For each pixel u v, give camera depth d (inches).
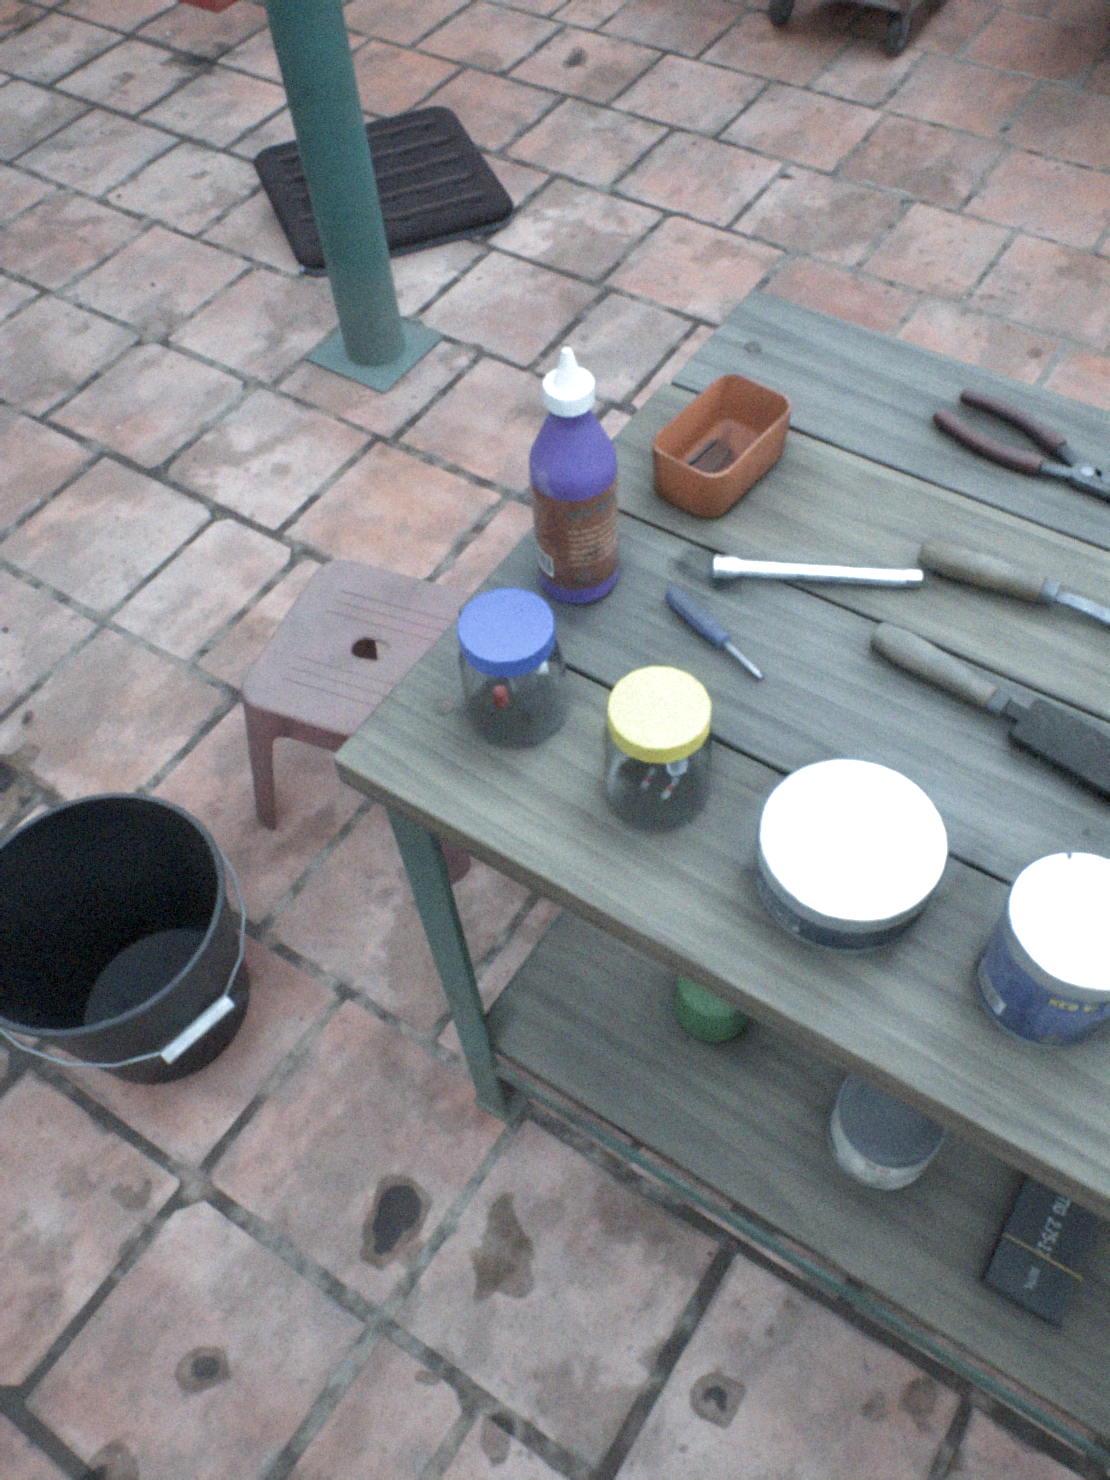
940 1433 48.20
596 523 32.50
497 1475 48.04
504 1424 49.10
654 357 86.26
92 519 79.45
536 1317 51.22
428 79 109.60
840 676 33.23
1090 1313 43.26
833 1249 44.84
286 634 59.72
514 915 61.94
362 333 84.35
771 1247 46.29
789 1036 28.63
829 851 28.02
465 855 62.53
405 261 94.05
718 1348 50.24
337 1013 59.27
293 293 92.38
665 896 29.68
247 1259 53.04
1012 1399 42.78
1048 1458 47.54
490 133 103.98
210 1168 55.41
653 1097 48.33
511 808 31.30
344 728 56.32
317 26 67.85
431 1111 56.34
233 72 111.81
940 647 33.74
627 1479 47.75
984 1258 44.44
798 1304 51.05
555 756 32.15
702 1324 50.77
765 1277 51.70
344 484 80.28
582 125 104.05
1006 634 33.82
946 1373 49.43
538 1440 48.73
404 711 33.21
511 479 79.83
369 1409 49.54
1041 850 29.94
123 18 118.71
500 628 30.03
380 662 58.56
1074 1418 41.78
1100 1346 42.65
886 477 37.50
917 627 34.10
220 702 70.46
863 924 27.09
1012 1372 42.32
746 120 103.41
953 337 86.08
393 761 32.29
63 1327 51.82
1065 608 34.25
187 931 61.97
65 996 58.18
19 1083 57.98
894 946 28.67
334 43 69.09
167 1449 49.05
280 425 83.86
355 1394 49.87
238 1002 57.39
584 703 33.10
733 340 41.56
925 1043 27.31
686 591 35.21
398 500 79.21
